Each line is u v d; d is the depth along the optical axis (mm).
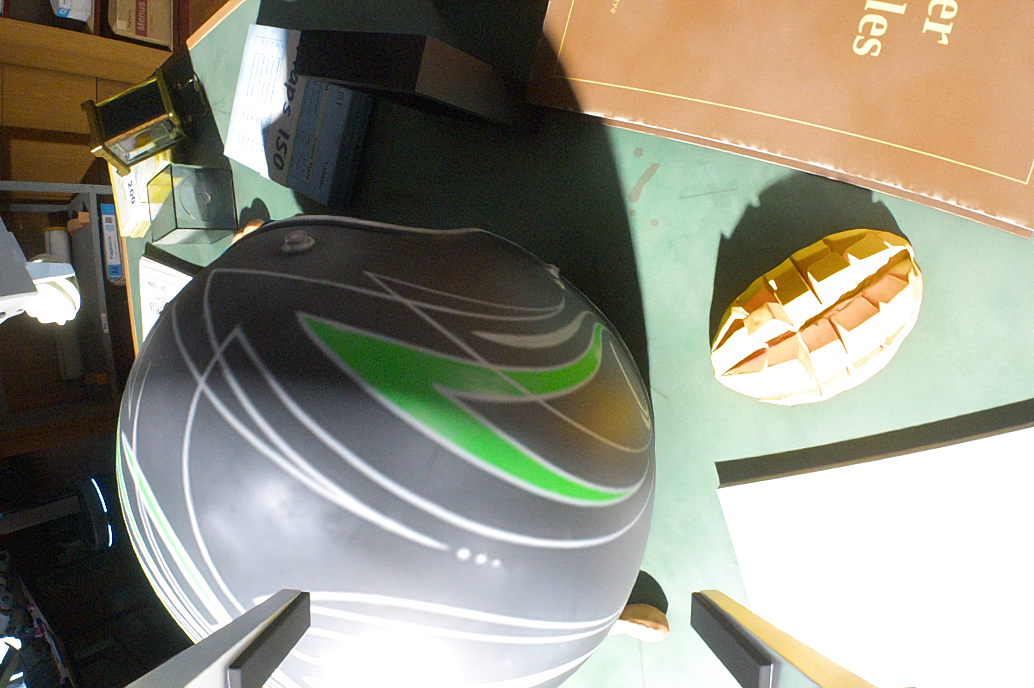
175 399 172
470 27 385
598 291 357
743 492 311
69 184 1665
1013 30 192
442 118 410
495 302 218
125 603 3262
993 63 199
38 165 1849
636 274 341
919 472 258
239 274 200
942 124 215
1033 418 233
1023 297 230
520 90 334
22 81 1766
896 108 224
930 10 209
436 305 200
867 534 275
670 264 328
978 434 247
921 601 262
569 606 193
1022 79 194
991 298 238
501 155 385
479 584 170
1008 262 232
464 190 407
